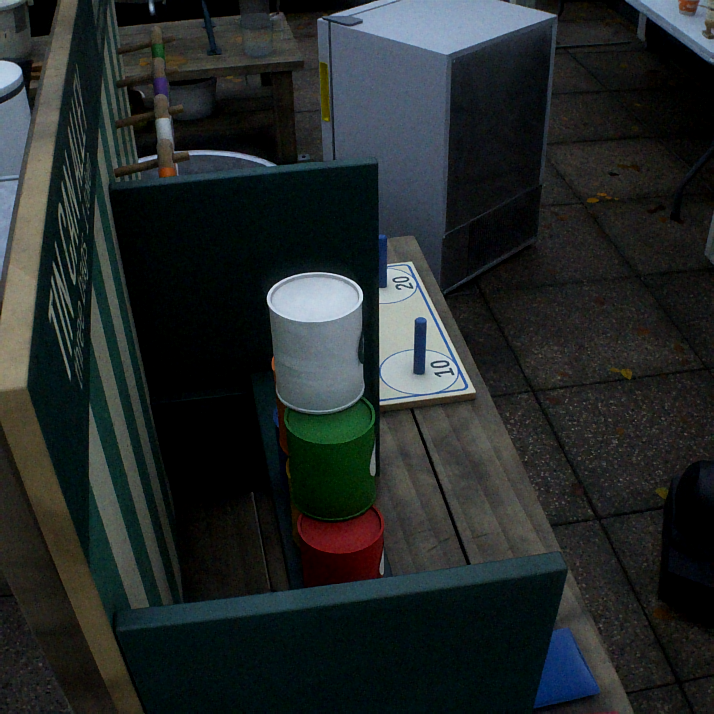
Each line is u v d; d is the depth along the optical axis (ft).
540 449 8.353
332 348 2.765
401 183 9.500
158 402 4.147
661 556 7.089
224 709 2.290
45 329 1.797
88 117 3.091
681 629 6.831
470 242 9.933
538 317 9.838
